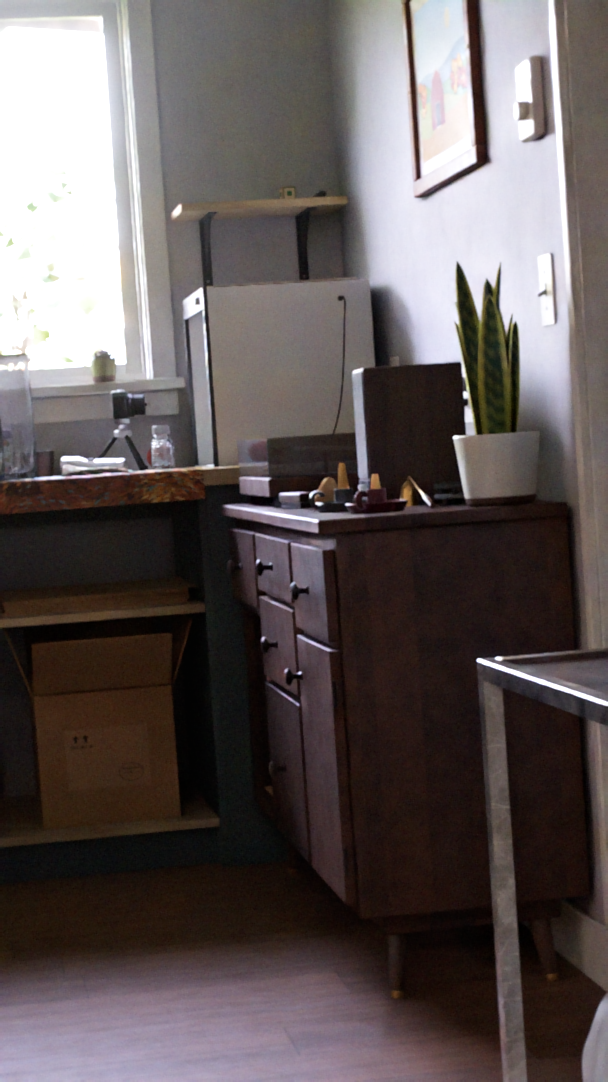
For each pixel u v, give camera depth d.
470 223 3.994
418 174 4.318
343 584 3.400
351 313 4.767
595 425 3.343
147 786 4.694
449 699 3.436
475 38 3.826
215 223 5.204
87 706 4.665
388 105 4.620
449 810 3.443
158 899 4.383
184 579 5.022
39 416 5.135
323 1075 3.099
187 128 5.184
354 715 3.410
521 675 1.964
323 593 3.426
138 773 4.689
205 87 5.188
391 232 4.685
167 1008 3.527
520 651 3.453
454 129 4.019
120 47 5.201
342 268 5.261
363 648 3.409
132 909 4.305
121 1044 3.331
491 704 2.101
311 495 3.644
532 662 2.107
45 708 4.650
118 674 4.643
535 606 3.454
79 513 5.139
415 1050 3.194
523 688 1.960
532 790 3.465
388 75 4.598
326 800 3.548
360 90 4.902
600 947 3.457
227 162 5.204
